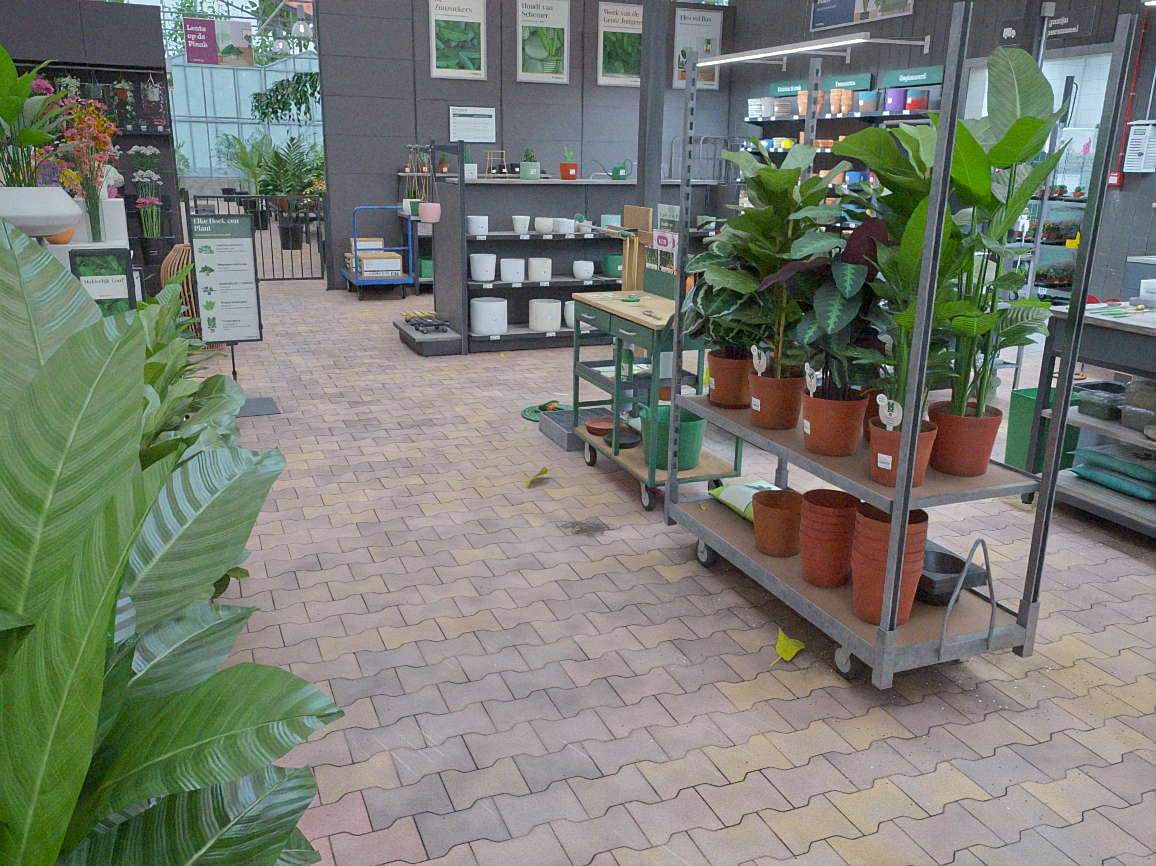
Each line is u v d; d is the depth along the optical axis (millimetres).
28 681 778
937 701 2897
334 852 2239
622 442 4714
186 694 1003
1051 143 5716
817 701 2882
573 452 5200
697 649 3165
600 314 4539
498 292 8016
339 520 4201
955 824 2373
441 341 7515
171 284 5145
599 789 2468
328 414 5853
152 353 3321
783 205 3145
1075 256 11301
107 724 908
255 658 3068
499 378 6848
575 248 8172
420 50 10578
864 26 9721
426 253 11178
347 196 10686
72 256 2795
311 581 3611
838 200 3305
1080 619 3432
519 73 11039
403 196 10913
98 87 9128
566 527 4161
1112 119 2552
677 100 11856
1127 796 2496
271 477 1406
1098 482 4355
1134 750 2688
